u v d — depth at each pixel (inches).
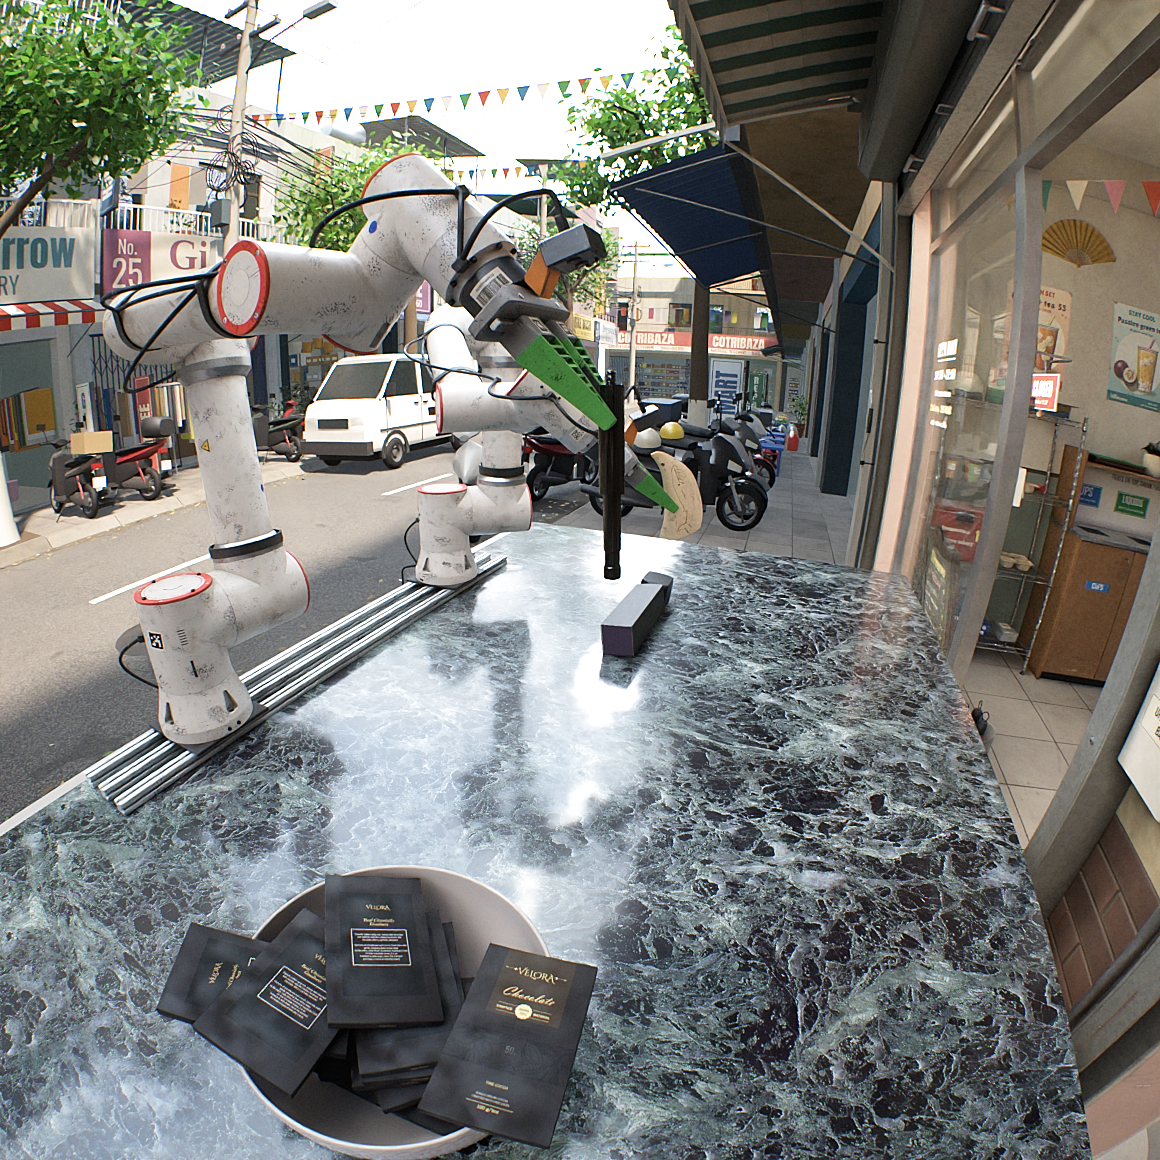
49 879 17.28
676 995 16.97
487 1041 11.31
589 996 12.68
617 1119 12.70
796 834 24.42
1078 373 94.49
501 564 58.42
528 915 20.30
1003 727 89.09
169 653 25.39
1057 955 23.51
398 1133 11.05
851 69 73.87
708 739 31.70
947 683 37.26
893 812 25.32
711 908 20.66
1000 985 15.27
